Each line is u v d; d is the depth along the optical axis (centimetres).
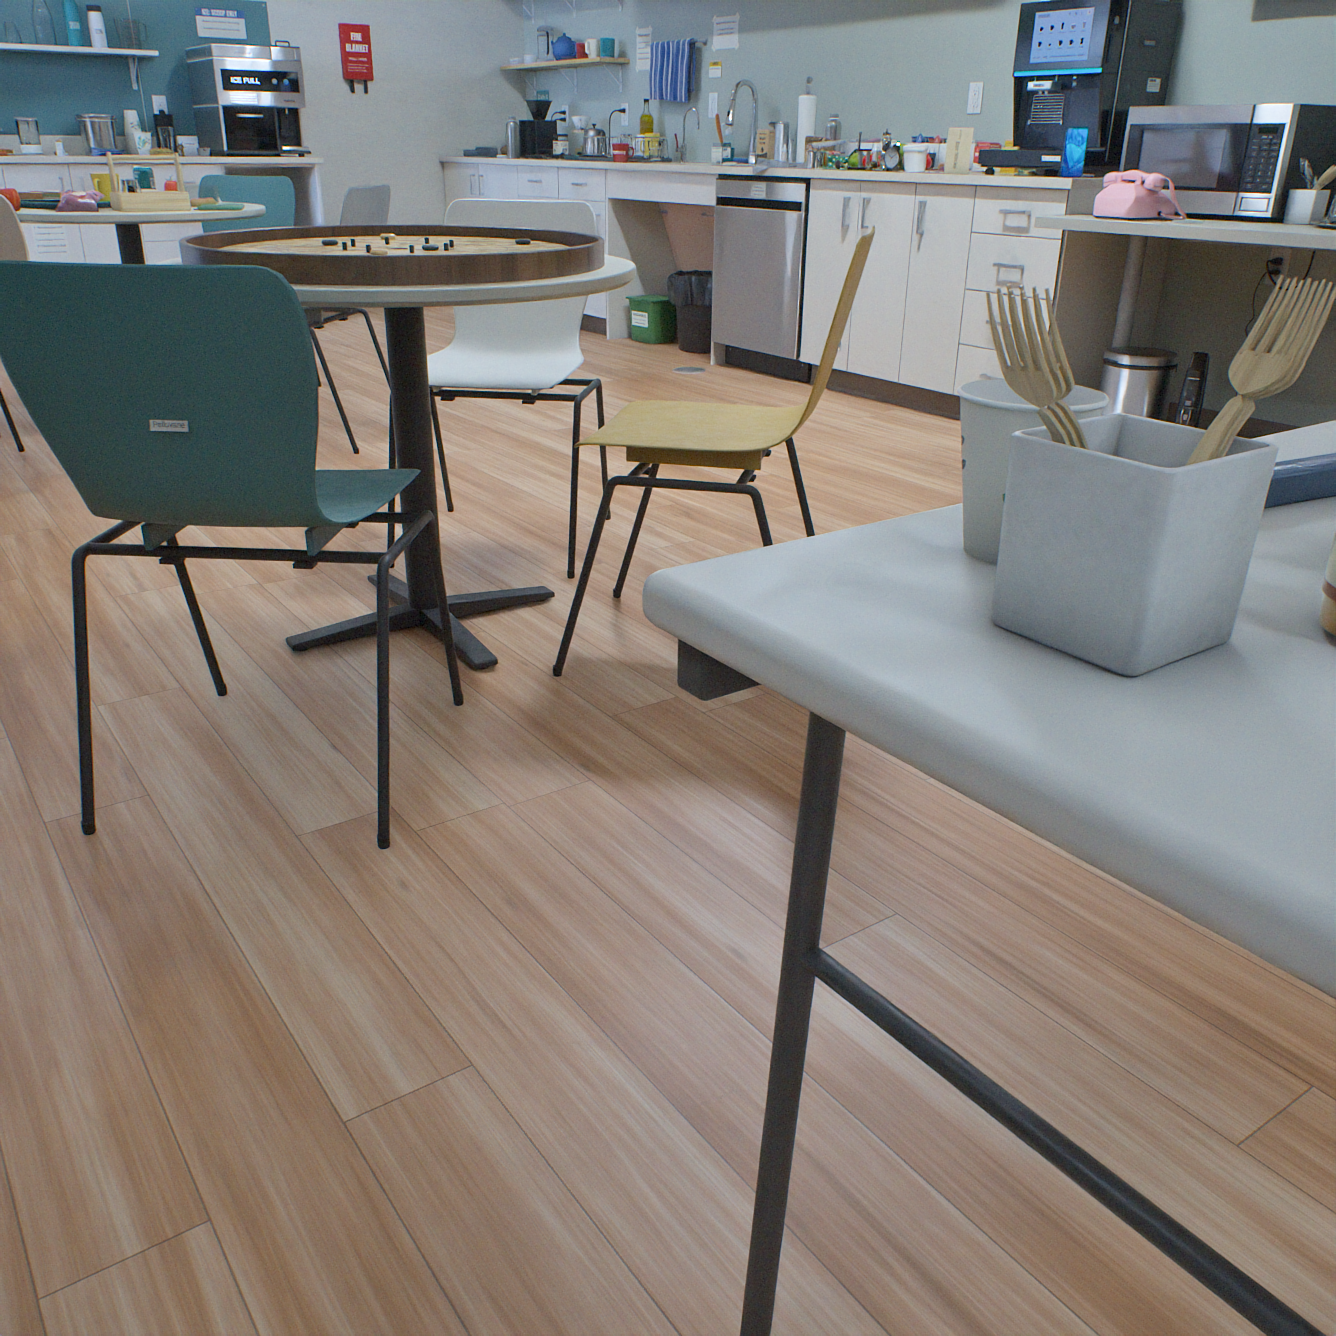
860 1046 136.6
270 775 193.1
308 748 201.8
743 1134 124.2
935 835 178.6
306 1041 136.3
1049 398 50.0
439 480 361.9
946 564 66.2
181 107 640.5
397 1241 111.7
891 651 54.7
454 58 715.3
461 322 305.5
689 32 607.8
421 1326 103.7
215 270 137.7
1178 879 40.5
